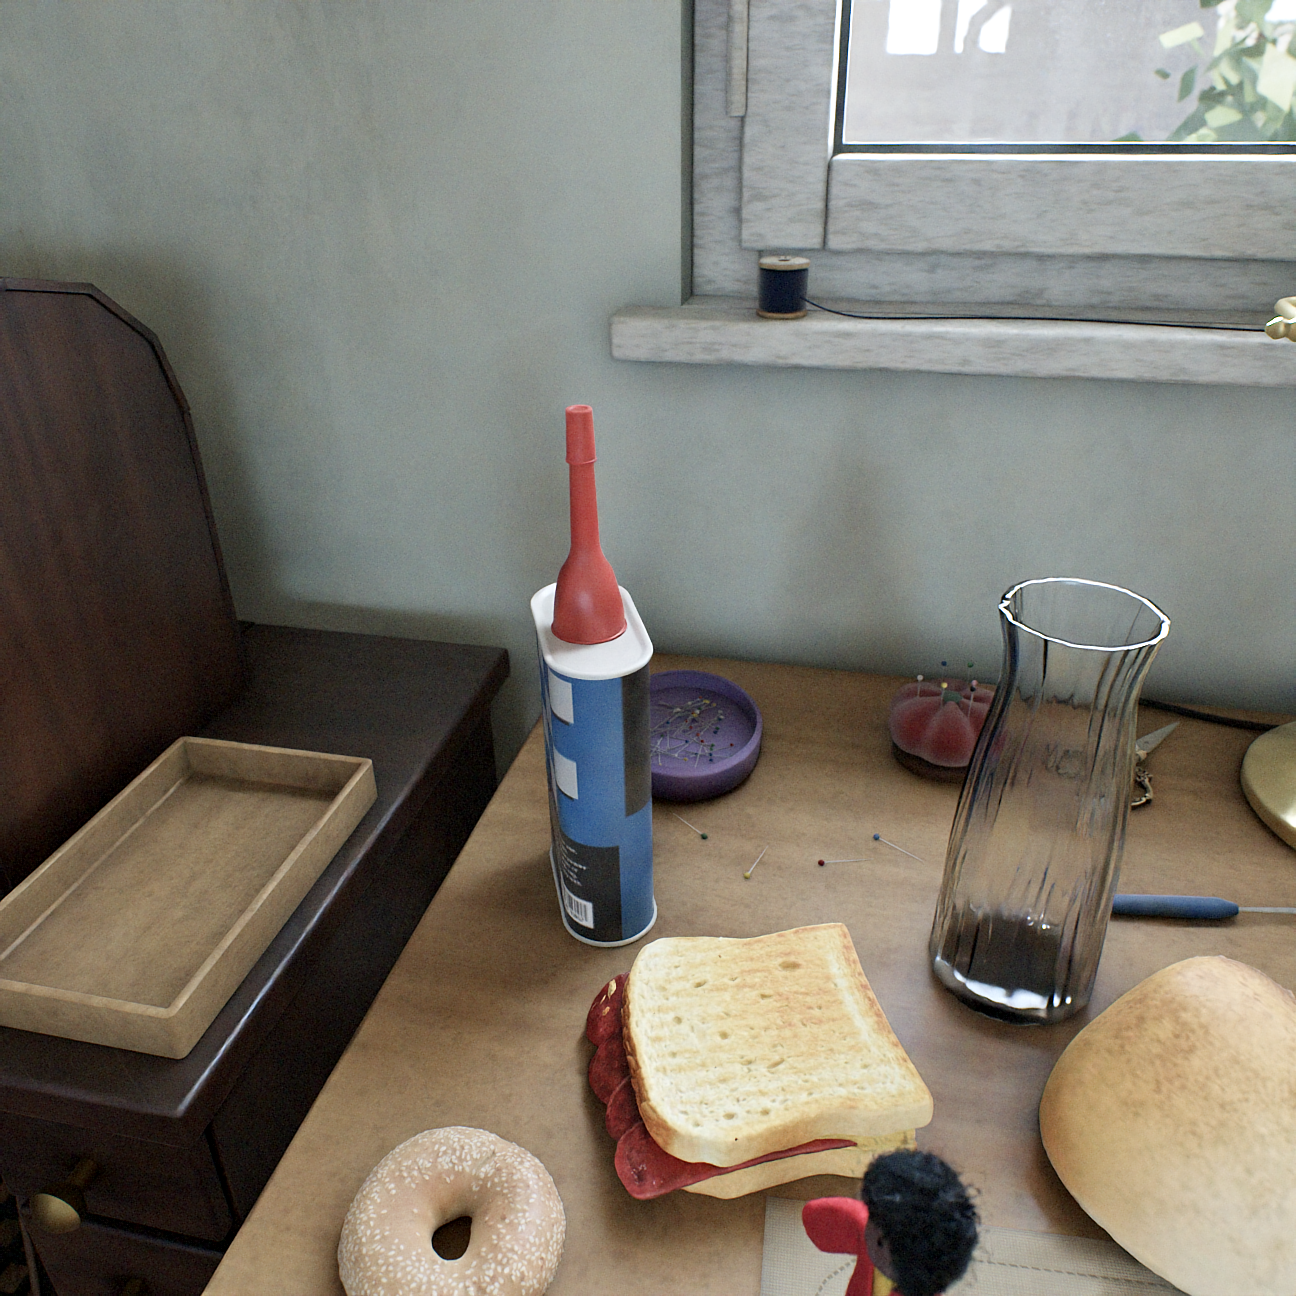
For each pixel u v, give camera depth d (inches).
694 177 28.22
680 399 29.68
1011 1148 17.99
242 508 34.58
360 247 29.63
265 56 27.78
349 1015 24.65
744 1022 18.37
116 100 29.18
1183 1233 15.46
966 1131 18.29
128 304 32.02
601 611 20.00
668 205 27.34
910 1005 20.72
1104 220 25.77
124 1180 20.09
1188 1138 15.90
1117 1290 15.84
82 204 30.83
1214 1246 15.26
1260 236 25.22
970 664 27.52
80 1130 19.59
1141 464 27.80
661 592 32.67
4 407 20.88
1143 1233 15.74
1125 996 18.00
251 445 33.39
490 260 29.01
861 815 25.91
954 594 30.62
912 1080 17.31
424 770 26.62
